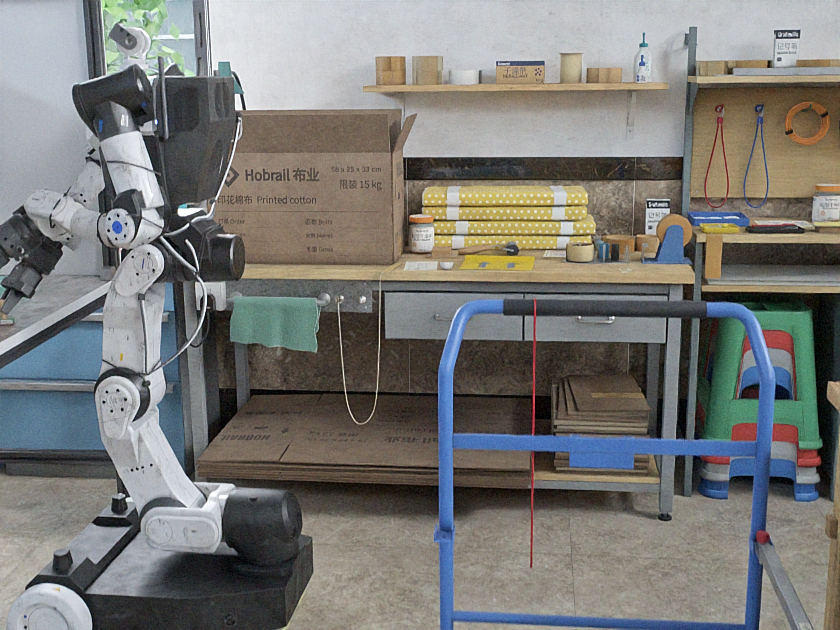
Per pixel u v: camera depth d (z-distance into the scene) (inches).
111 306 101.35
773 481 144.74
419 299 129.41
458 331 80.43
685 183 144.86
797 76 132.22
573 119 147.01
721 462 137.98
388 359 157.00
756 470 78.72
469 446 81.03
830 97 140.75
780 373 136.53
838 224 131.77
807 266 143.48
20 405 146.25
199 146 95.97
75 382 144.19
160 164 96.19
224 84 99.15
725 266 144.16
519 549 125.36
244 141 129.37
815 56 141.63
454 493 141.97
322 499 140.51
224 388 160.81
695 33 140.38
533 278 126.44
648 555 123.45
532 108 147.31
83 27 123.57
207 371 154.84
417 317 129.94
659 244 132.50
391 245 130.67
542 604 112.55
